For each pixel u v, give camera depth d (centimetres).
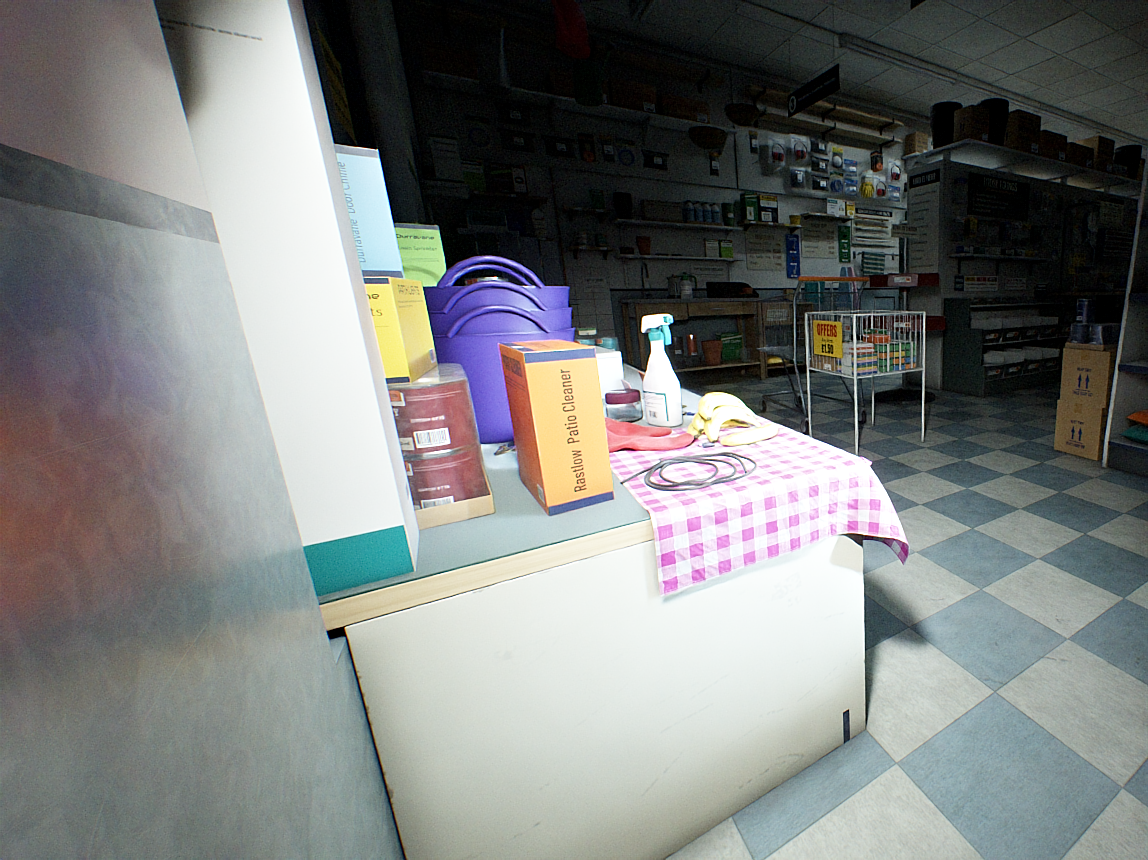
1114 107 674.6
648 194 507.7
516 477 90.4
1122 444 258.9
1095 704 114.9
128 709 24.9
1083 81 589.3
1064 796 94.0
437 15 388.5
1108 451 267.0
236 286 47.8
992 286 507.7
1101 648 132.8
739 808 91.8
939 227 457.6
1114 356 268.9
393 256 71.5
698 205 521.9
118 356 28.5
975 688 119.9
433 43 376.4
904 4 427.9
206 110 45.2
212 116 45.5
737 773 90.3
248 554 38.6
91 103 29.9
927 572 169.8
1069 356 283.8
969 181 464.5
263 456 43.8
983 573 168.8
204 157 45.5
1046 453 293.0
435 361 85.9
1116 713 112.4
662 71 489.7
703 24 456.4
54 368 24.1
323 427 53.0
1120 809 91.6
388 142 249.6
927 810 91.8
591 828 75.8
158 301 33.0
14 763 19.2
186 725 28.7
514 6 423.5
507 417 110.5
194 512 32.9
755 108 436.8
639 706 77.2
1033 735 107.0
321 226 50.6
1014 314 534.0
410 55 390.3
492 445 110.1
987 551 183.1
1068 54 521.7
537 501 79.2
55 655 21.6
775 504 84.8
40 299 24.0
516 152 438.4
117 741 23.9
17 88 24.8
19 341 22.5
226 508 36.7
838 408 413.4
